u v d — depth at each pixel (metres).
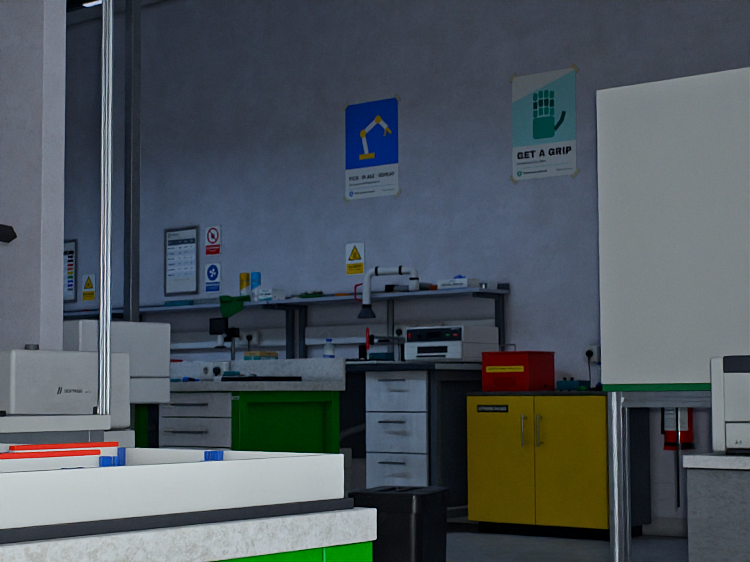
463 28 8.486
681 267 4.087
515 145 8.208
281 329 9.236
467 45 8.461
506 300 8.195
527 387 7.635
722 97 4.033
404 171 8.713
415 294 8.232
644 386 4.148
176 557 1.411
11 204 4.179
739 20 7.370
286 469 1.579
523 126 8.180
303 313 9.107
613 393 4.229
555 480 7.392
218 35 9.801
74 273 10.626
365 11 8.975
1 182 4.215
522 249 8.143
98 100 10.571
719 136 4.033
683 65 7.560
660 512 7.513
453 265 8.445
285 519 1.533
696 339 4.046
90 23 10.676
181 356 9.872
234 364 7.115
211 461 1.493
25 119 4.157
